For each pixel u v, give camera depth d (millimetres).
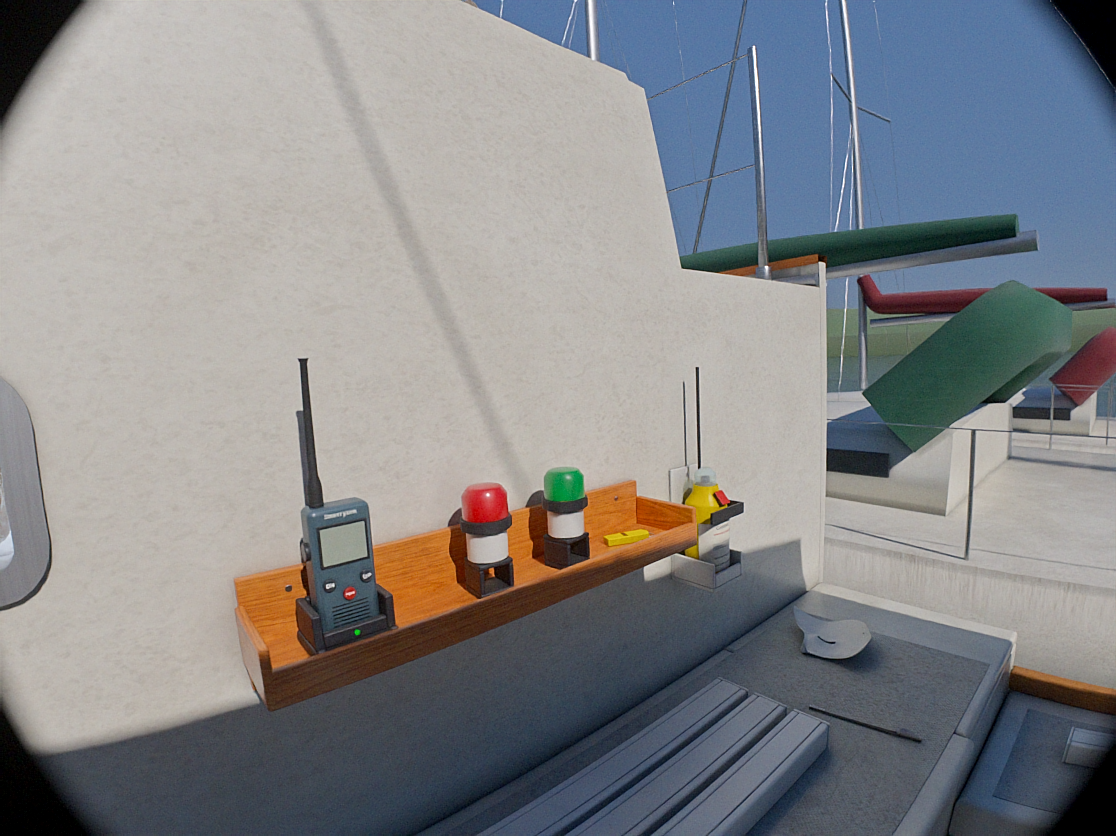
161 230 468
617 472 875
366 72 583
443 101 648
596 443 842
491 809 693
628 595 906
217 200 497
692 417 998
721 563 937
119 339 451
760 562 1183
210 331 502
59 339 420
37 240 402
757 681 961
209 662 508
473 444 699
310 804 574
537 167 745
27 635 403
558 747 819
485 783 732
